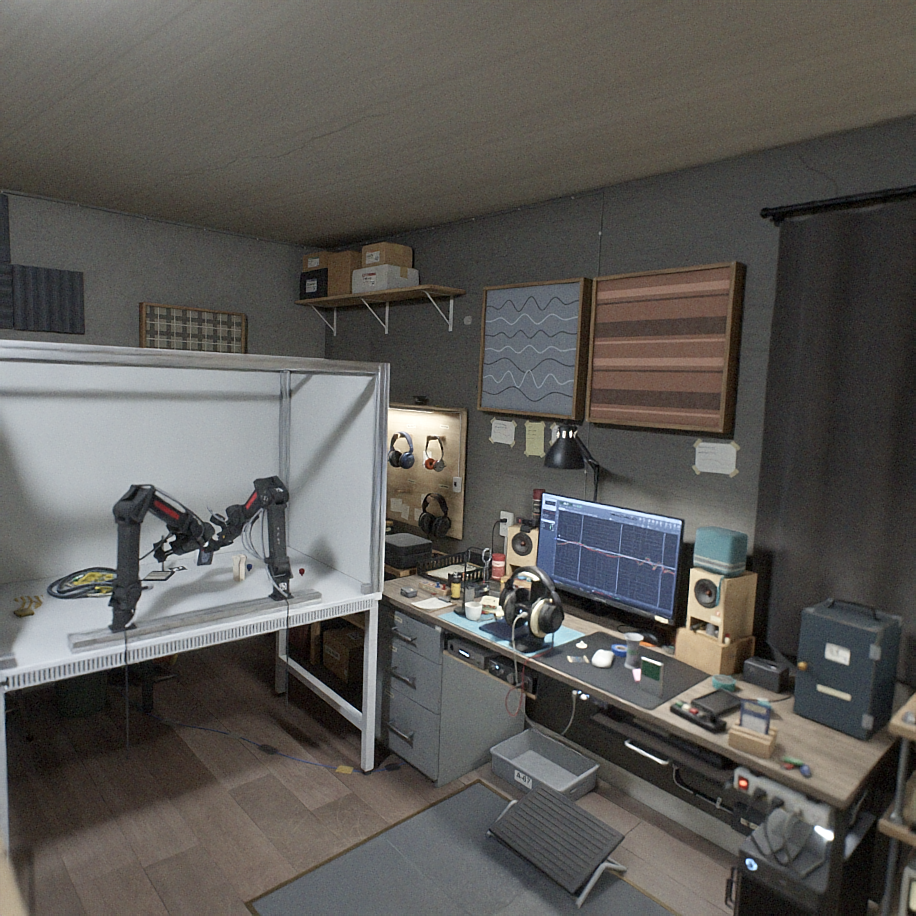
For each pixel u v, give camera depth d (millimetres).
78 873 2144
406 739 2774
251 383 3148
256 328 3939
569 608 2688
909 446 1904
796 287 2109
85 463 2729
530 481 3010
